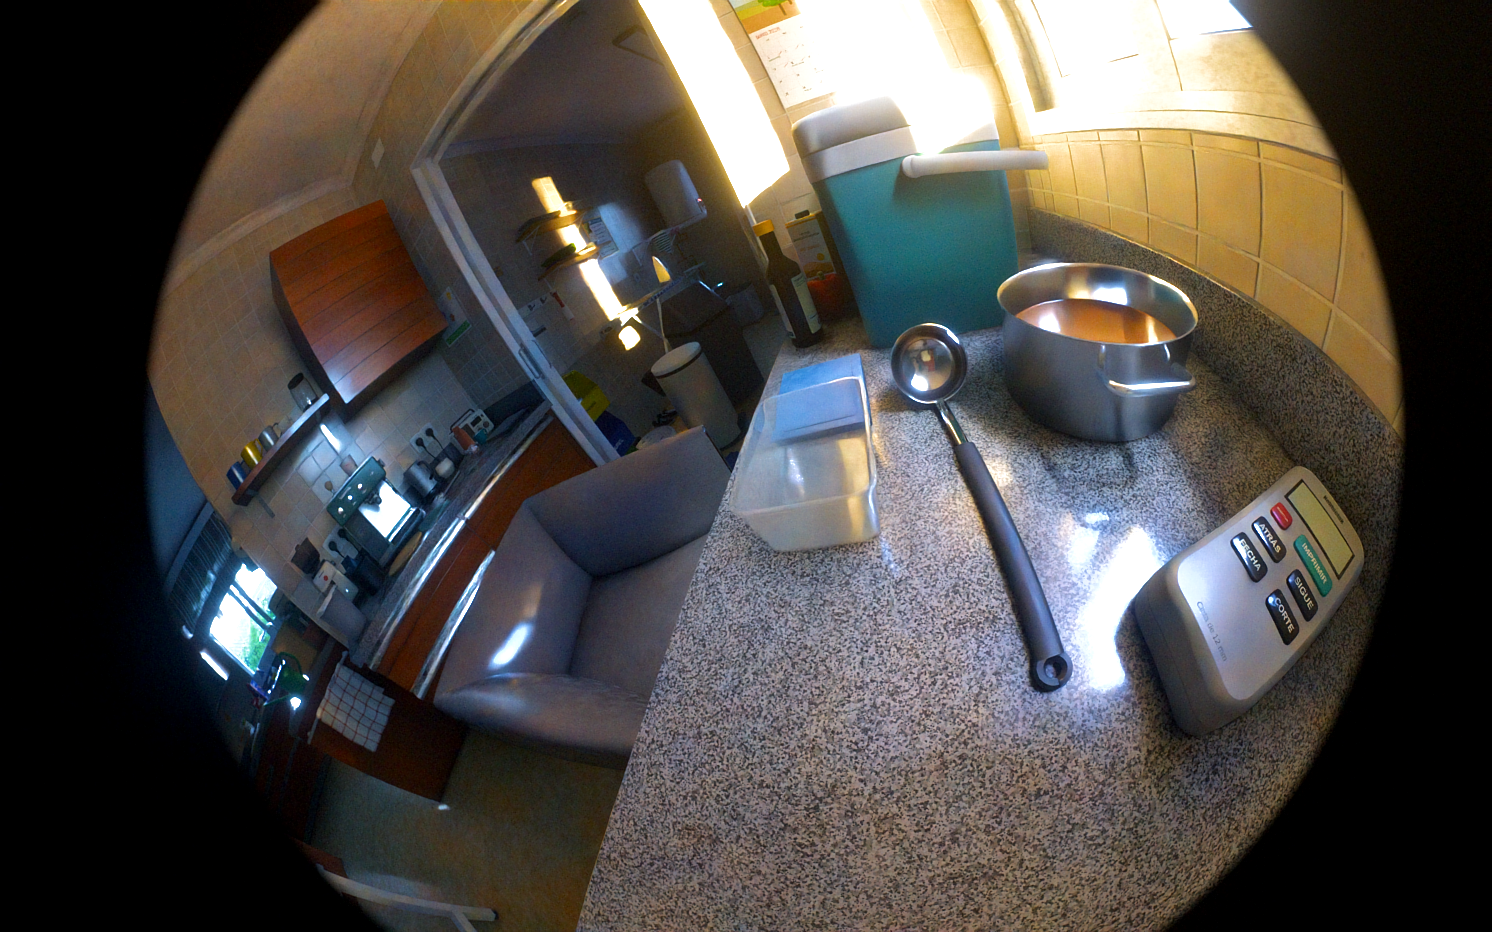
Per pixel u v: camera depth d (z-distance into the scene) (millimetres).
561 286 2061
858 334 571
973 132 274
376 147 545
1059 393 241
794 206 717
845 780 141
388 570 718
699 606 281
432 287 1012
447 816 575
